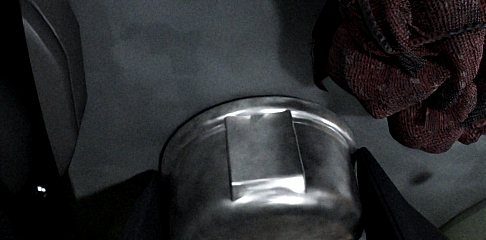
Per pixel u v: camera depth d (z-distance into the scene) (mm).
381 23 65
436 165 152
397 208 104
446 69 66
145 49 101
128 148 127
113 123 119
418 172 154
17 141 77
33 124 85
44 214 112
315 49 94
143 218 115
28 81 76
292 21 100
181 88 112
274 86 115
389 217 103
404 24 62
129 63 104
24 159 82
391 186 112
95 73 105
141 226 112
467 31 56
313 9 98
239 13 97
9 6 63
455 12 54
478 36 57
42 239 116
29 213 111
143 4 92
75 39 89
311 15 99
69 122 90
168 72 107
